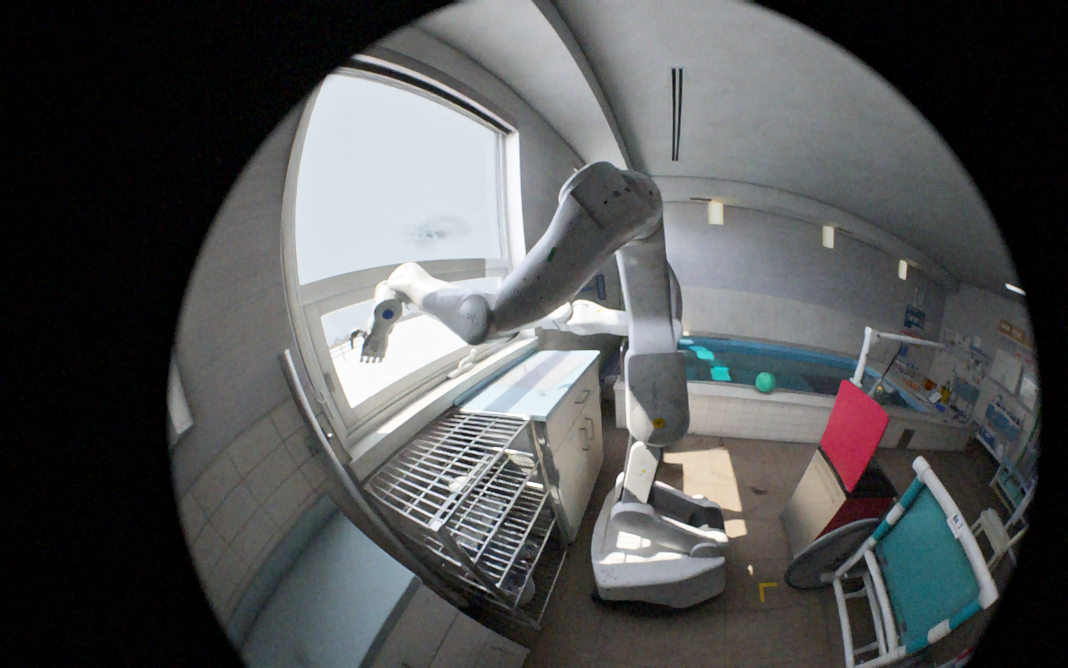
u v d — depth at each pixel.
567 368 1.152
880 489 0.682
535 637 0.833
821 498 0.895
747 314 3.637
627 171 0.219
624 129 1.381
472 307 0.327
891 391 2.124
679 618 0.891
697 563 0.802
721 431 2.072
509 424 0.867
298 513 0.276
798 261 2.877
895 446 1.560
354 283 0.448
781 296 3.291
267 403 0.211
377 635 0.191
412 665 0.235
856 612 0.604
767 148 1.233
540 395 0.914
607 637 0.842
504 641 0.569
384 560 0.317
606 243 0.255
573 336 2.148
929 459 1.253
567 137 1.227
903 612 0.231
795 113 0.559
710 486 1.610
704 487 1.608
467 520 0.756
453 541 0.441
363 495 0.497
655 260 0.415
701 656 0.711
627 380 0.535
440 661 0.308
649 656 0.749
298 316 0.293
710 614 0.881
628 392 0.549
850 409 0.742
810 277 2.936
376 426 0.621
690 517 0.957
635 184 0.221
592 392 1.368
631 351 0.506
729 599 0.927
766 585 0.939
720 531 0.833
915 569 0.266
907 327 2.436
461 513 0.775
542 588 1.060
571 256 0.266
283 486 0.245
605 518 1.089
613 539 1.011
